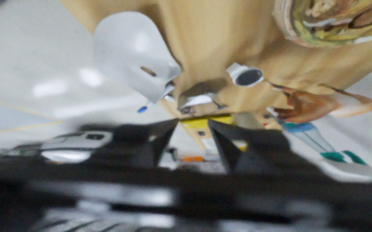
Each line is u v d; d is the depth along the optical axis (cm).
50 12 63.7
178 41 16.0
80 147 167.1
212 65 19.6
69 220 665.8
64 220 651.7
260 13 13.1
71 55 87.5
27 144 372.6
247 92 26.3
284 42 16.1
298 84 23.7
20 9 62.6
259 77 17.1
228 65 19.6
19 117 192.4
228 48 16.9
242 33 15.0
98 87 121.1
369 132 23.2
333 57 18.1
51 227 582.4
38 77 108.7
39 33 73.6
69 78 109.6
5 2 60.1
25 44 80.1
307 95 16.1
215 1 12.2
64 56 88.4
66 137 176.4
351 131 26.2
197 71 20.8
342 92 19.4
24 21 67.7
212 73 21.2
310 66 19.7
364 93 22.4
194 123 38.5
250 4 12.4
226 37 15.5
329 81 22.9
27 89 125.1
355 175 20.2
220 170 856.9
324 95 16.6
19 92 130.0
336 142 30.1
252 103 30.5
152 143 8.5
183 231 586.2
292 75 21.5
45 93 131.4
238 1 12.2
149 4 12.5
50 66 97.0
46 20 67.2
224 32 15.0
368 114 22.7
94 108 162.4
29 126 232.1
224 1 12.2
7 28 71.1
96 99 141.7
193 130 51.1
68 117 190.9
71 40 77.4
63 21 67.5
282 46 16.6
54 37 75.7
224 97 28.1
